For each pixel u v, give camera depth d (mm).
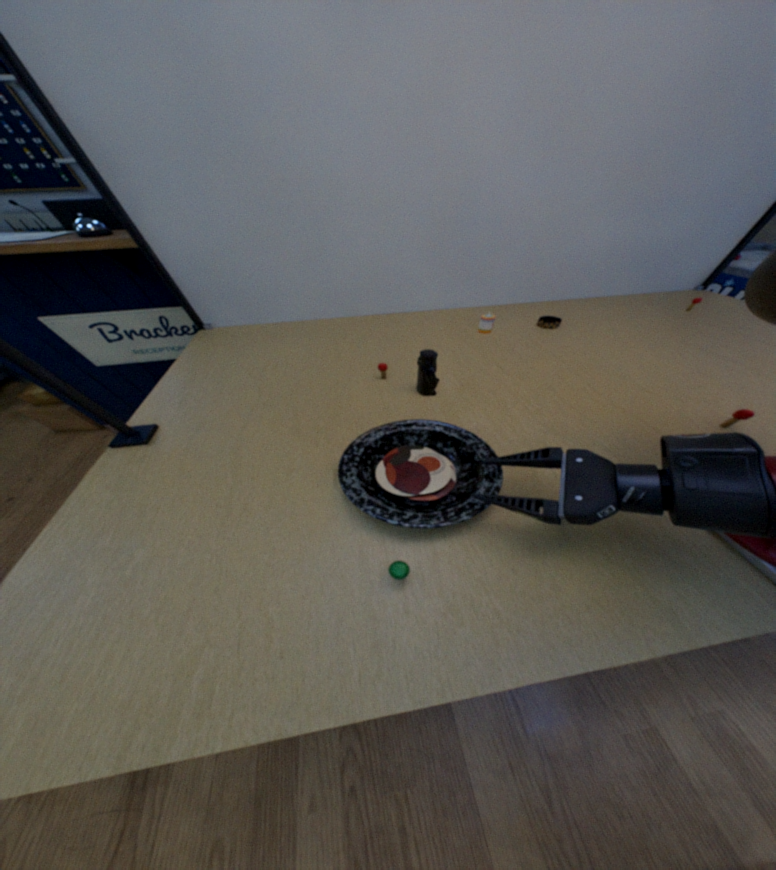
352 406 585
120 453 498
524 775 644
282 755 676
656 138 698
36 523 1166
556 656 273
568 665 268
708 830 585
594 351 739
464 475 431
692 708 718
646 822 594
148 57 497
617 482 261
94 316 1041
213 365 734
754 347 733
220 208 682
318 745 687
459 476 435
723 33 575
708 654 797
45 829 606
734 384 610
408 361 724
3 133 1836
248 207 689
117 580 337
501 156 682
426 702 252
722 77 627
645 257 959
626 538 360
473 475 417
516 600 310
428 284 921
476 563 341
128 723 246
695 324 852
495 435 509
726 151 743
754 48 598
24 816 619
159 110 547
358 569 339
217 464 473
